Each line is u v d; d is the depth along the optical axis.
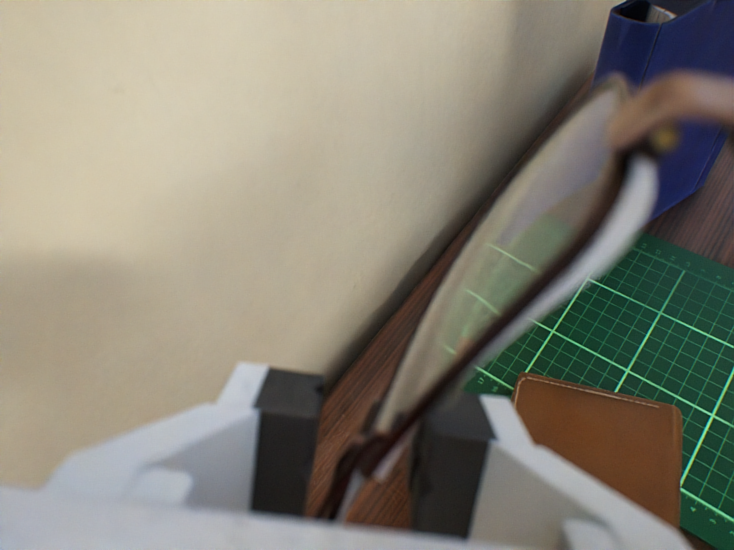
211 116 0.206
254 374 0.087
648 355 0.348
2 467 0.203
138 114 0.181
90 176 0.178
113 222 0.193
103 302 0.205
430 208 0.402
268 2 0.203
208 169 0.216
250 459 0.077
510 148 0.480
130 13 0.164
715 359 0.341
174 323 0.241
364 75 0.268
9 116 0.151
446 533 0.082
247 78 0.211
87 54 0.160
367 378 0.368
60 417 0.214
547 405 0.321
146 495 0.055
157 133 0.190
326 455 0.343
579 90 0.502
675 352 0.347
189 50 0.186
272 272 0.282
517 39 0.389
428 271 0.412
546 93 0.489
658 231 0.404
